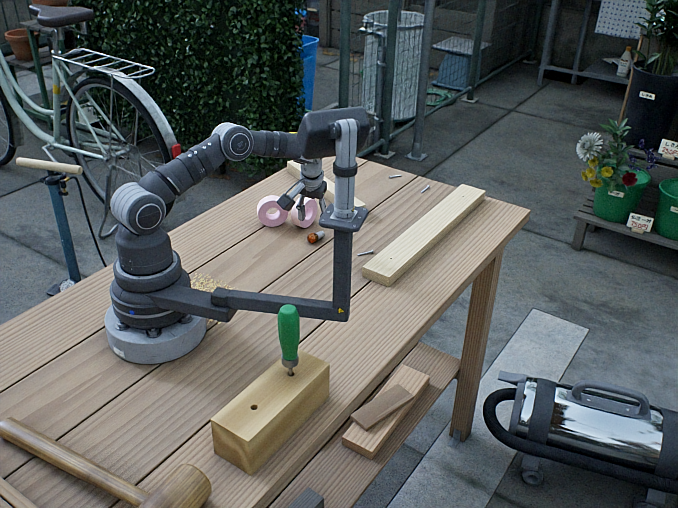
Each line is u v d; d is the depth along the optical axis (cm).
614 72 454.5
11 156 331.8
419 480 185.2
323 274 135.9
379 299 129.1
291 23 288.9
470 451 194.2
